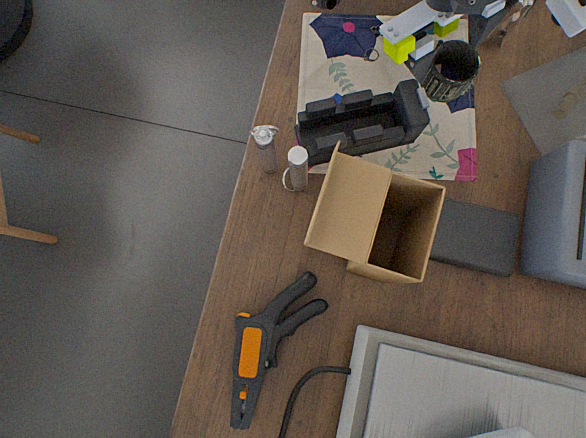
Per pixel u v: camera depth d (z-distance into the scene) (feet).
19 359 4.243
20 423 4.115
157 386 4.181
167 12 5.094
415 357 1.015
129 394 4.167
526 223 1.428
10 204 4.590
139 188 4.621
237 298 1.408
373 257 1.428
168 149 4.716
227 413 1.332
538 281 1.415
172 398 4.157
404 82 1.347
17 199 4.602
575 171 1.246
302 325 1.388
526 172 1.497
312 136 1.484
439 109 1.547
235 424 1.269
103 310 4.342
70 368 4.222
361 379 1.099
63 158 4.701
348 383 1.270
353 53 1.597
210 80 4.896
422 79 1.465
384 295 1.408
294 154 1.167
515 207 1.470
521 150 1.514
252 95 4.852
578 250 1.192
